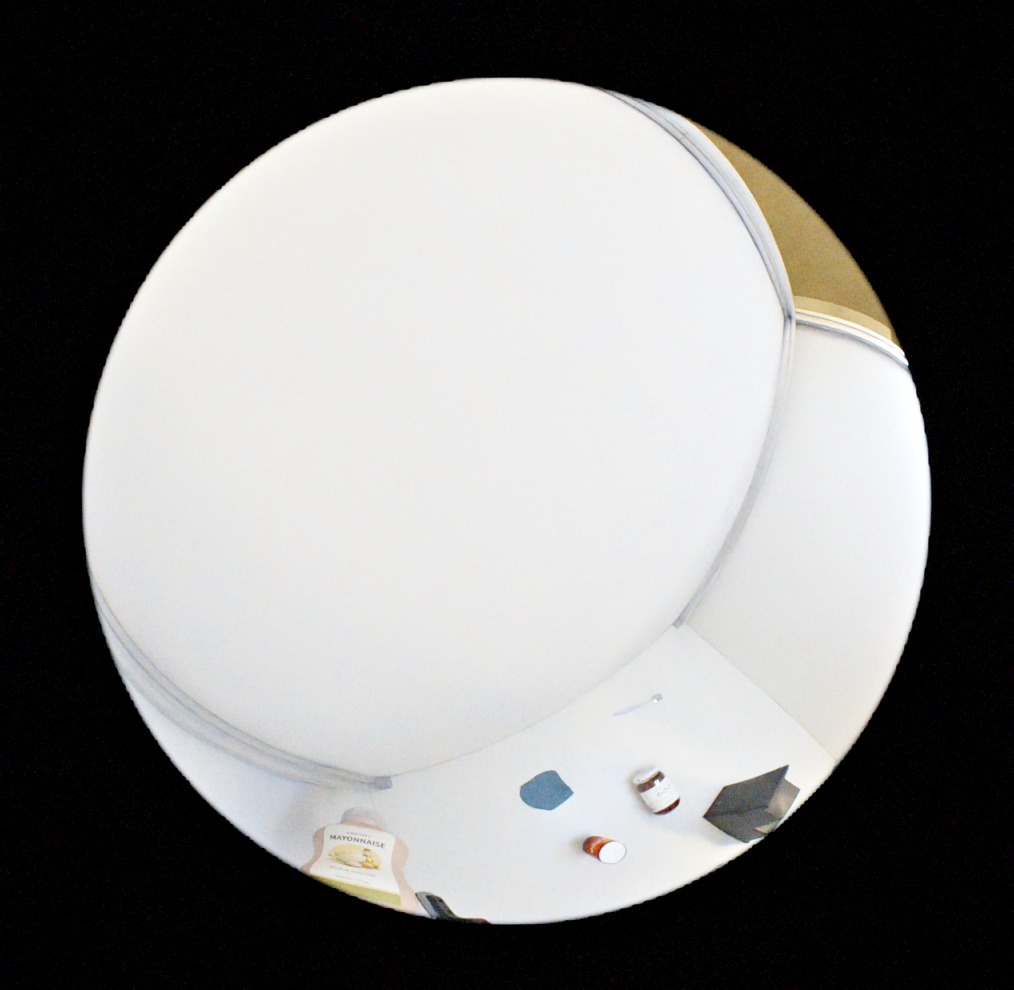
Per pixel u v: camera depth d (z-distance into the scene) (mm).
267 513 72
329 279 50
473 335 82
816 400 278
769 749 233
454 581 133
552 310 90
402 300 65
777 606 420
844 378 191
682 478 215
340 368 67
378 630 123
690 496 248
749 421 286
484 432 103
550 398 110
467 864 152
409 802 271
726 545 557
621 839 182
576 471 138
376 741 196
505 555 142
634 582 270
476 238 63
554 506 142
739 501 463
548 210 64
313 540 86
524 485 125
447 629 149
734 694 438
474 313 78
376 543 101
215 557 63
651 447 165
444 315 74
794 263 508
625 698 516
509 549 141
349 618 111
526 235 68
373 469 88
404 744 230
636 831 191
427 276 64
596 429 132
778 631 405
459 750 352
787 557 402
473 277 71
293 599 91
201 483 52
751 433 316
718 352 164
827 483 290
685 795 236
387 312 65
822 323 182
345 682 130
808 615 326
